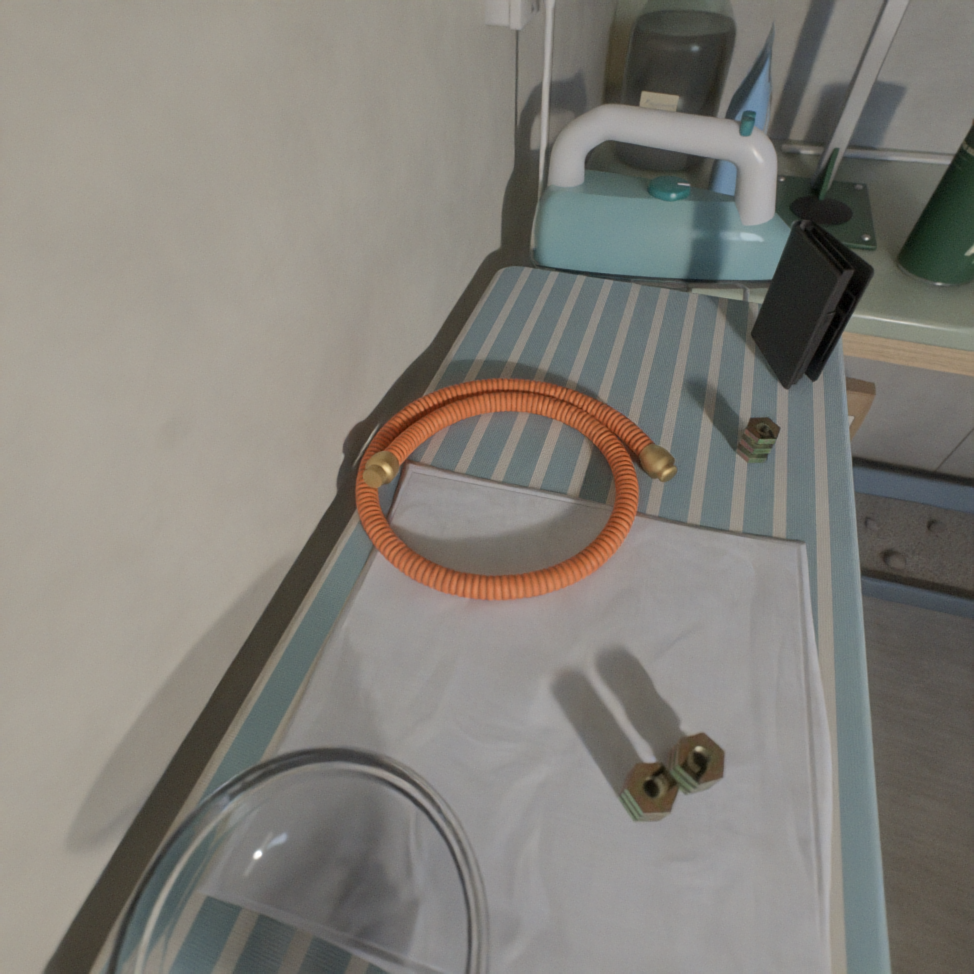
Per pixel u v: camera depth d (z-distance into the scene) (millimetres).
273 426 337
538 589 346
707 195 556
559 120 807
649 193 559
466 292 604
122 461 241
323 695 322
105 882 291
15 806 231
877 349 815
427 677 327
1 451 193
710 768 270
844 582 358
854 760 294
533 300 556
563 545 380
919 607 1291
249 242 282
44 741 236
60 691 238
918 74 951
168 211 233
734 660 328
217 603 325
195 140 238
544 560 373
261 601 368
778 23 956
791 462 420
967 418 1381
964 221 700
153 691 291
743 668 325
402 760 300
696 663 328
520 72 603
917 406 1398
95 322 215
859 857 268
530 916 257
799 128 1055
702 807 282
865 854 269
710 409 456
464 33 454
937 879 983
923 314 724
